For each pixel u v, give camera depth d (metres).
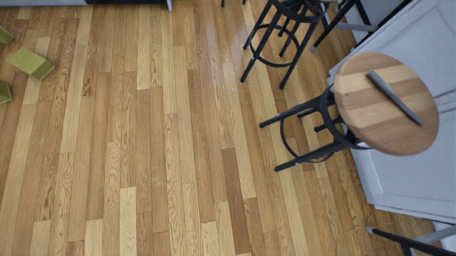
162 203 0.837
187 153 0.924
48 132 0.864
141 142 0.910
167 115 0.972
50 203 0.775
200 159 0.923
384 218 0.951
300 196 0.930
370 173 0.866
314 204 0.927
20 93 0.904
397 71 0.477
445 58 0.558
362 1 1.192
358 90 0.436
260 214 0.878
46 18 1.063
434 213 0.621
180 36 1.146
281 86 1.099
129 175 0.855
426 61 0.608
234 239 0.829
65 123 0.889
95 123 0.909
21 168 0.801
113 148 0.883
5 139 0.828
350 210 0.941
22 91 0.909
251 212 0.876
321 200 0.938
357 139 0.655
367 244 0.897
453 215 0.570
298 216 0.898
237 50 1.169
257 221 0.866
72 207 0.782
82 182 0.818
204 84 1.059
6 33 0.950
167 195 0.850
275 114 1.059
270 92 1.101
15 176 0.787
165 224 0.811
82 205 0.790
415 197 0.683
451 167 0.570
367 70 0.462
